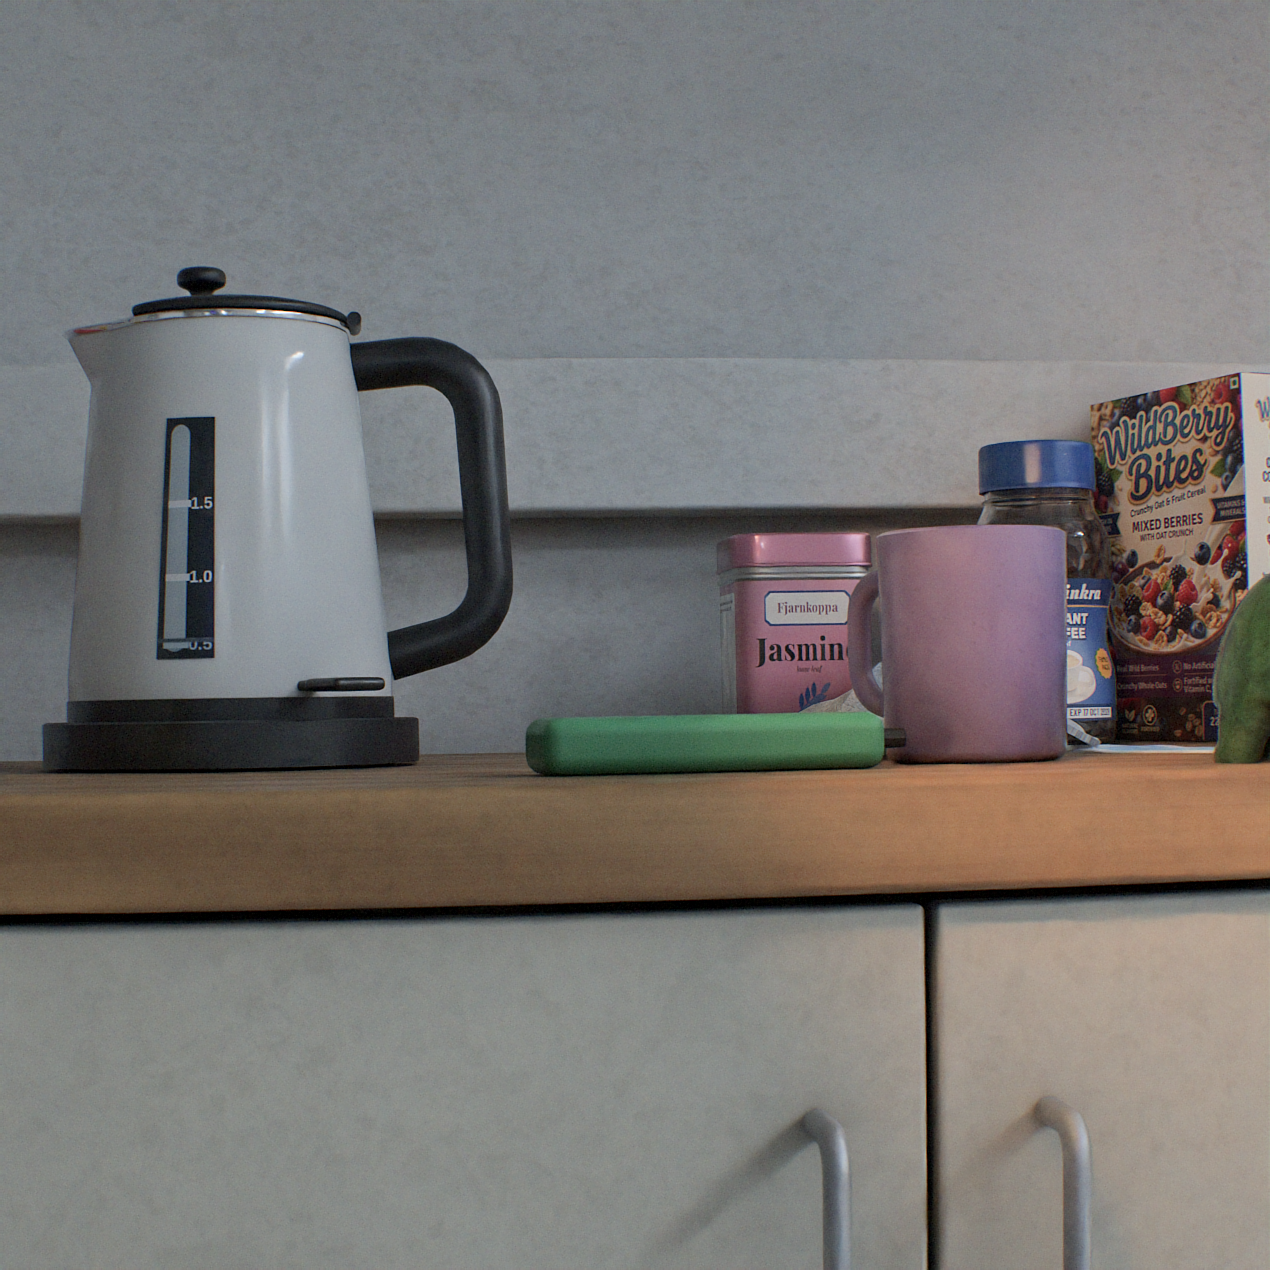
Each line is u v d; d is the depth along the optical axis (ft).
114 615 3.258
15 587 4.225
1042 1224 2.505
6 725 4.215
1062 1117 2.424
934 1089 2.516
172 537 3.232
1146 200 4.510
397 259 4.330
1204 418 3.910
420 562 4.316
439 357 3.472
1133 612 4.116
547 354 4.357
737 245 4.408
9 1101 2.378
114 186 4.271
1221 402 3.864
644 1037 2.460
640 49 4.398
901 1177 2.488
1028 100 4.488
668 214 4.394
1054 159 4.490
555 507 4.186
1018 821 2.483
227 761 3.161
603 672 4.350
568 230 4.370
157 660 3.213
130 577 3.250
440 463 4.163
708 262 4.400
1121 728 4.153
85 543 3.352
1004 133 4.479
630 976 2.460
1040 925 2.516
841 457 4.250
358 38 4.334
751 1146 2.470
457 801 2.412
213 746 3.159
